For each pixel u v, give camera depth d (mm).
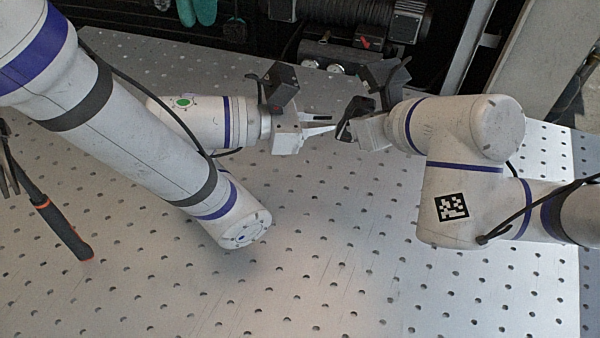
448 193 579
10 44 316
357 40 1488
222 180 677
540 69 1265
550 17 1125
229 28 1972
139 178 549
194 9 1976
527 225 575
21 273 834
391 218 954
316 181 1012
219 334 778
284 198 979
